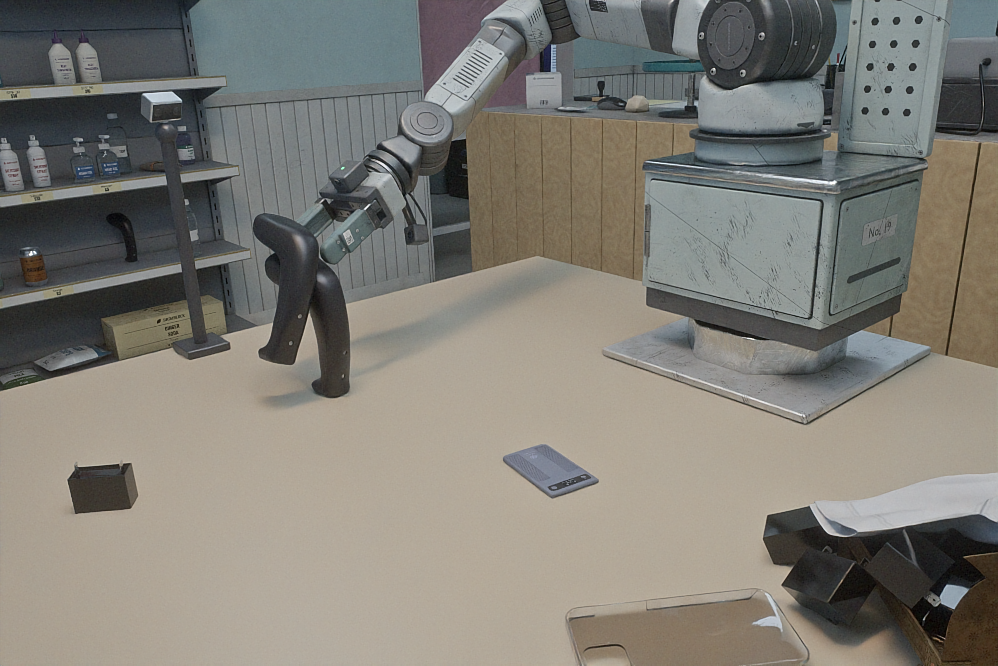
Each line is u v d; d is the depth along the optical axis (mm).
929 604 525
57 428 939
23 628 613
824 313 893
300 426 922
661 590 630
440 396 987
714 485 772
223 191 3311
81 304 3010
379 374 1059
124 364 1124
